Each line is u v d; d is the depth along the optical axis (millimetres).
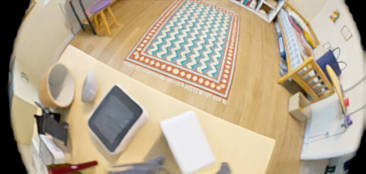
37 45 514
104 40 1257
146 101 237
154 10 1540
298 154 1070
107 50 1213
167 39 1350
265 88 1328
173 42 1344
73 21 1014
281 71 1439
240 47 1487
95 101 218
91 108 211
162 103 240
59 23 783
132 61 1196
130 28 1364
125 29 1351
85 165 127
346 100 422
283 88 1389
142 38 1314
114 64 1165
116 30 1332
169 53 1286
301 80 1093
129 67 1178
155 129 221
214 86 1223
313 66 816
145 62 1212
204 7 1702
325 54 763
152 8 1556
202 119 240
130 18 1434
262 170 212
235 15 1762
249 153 225
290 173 959
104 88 231
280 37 1722
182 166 121
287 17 1442
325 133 757
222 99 1197
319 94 1020
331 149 513
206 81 1229
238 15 1783
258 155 225
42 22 434
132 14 1470
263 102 1257
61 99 190
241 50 1470
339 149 357
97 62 248
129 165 62
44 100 123
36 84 535
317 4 898
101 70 243
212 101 1176
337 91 456
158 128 223
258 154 226
